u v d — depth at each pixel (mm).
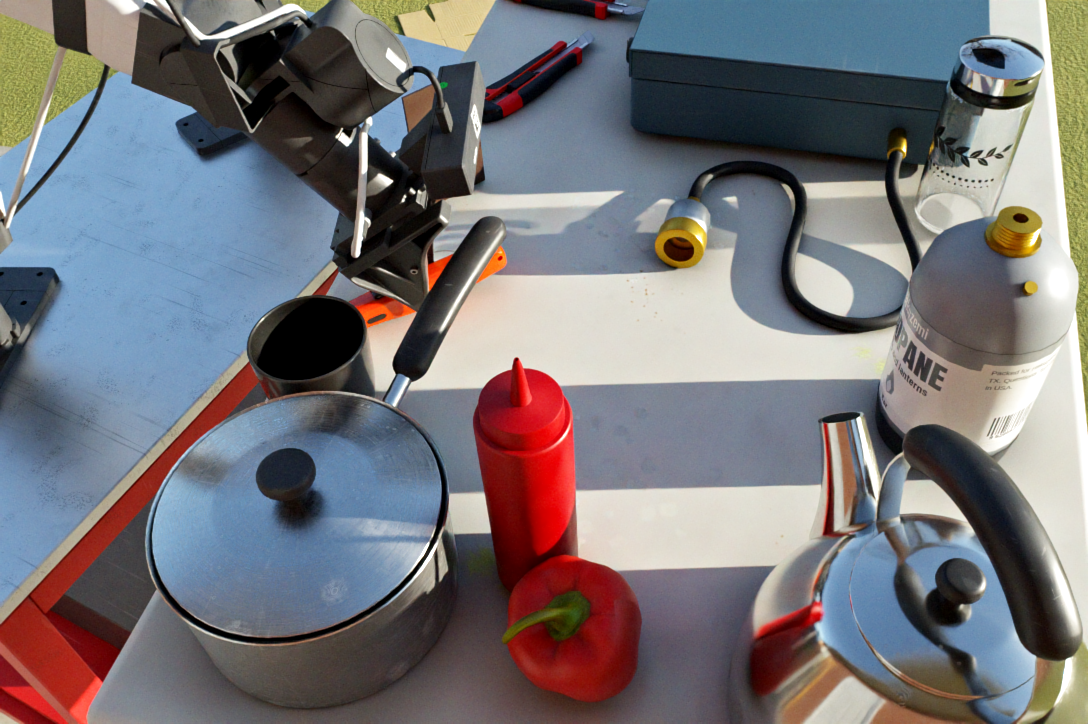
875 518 560
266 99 688
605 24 1137
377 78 656
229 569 575
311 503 596
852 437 580
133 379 919
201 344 944
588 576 598
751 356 801
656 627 652
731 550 687
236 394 950
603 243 897
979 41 789
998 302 602
